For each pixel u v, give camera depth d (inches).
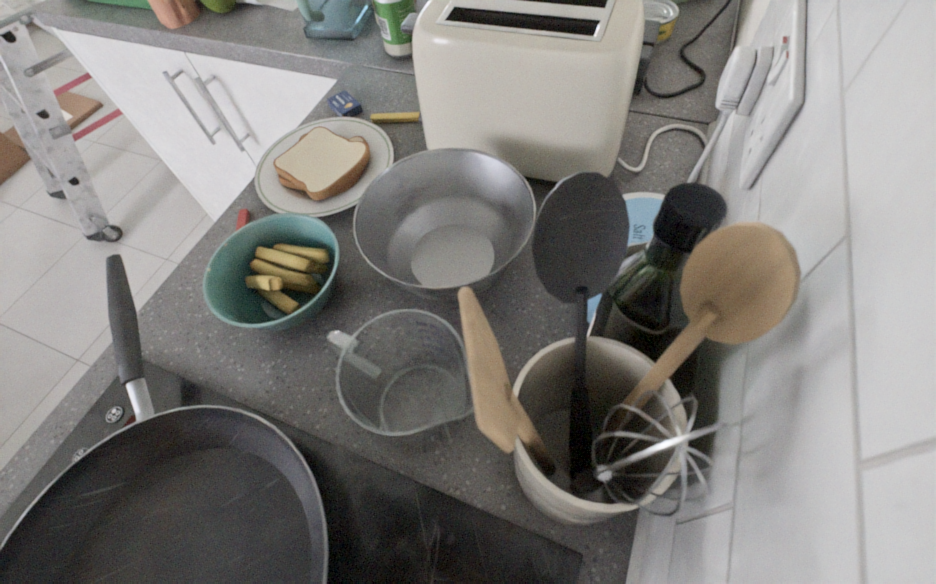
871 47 8.94
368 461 17.19
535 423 17.44
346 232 23.81
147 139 54.08
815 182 9.73
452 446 17.44
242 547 15.78
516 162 23.41
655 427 13.16
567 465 16.52
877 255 6.76
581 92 19.15
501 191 21.35
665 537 12.90
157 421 17.00
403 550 15.49
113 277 19.54
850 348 6.76
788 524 7.04
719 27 30.84
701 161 19.44
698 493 11.31
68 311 67.31
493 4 20.55
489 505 16.21
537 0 21.50
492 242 22.22
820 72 11.34
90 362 62.21
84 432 18.82
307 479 15.82
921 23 7.40
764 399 9.14
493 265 21.48
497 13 20.40
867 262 6.97
